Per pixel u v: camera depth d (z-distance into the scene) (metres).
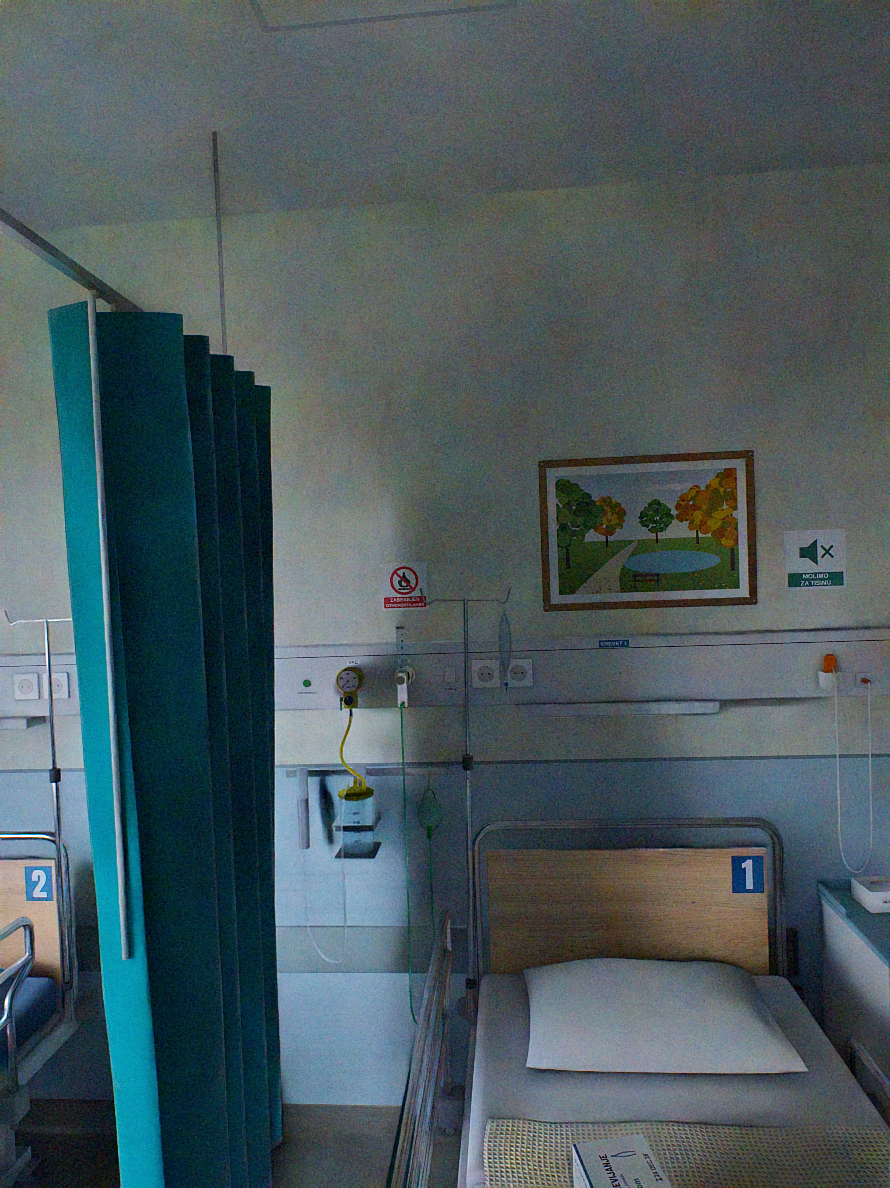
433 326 2.396
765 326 2.314
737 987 1.908
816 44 1.739
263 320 2.440
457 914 2.455
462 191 2.345
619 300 2.347
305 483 2.447
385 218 2.396
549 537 2.384
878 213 2.276
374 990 2.487
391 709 2.450
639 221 2.334
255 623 1.893
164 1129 1.451
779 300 2.308
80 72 1.738
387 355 2.411
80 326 1.381
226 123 1.952
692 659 2.293
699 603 2.343
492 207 2.368
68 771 2.547
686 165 2.243
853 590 2.320
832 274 2.293
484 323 2.383
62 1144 2.520
